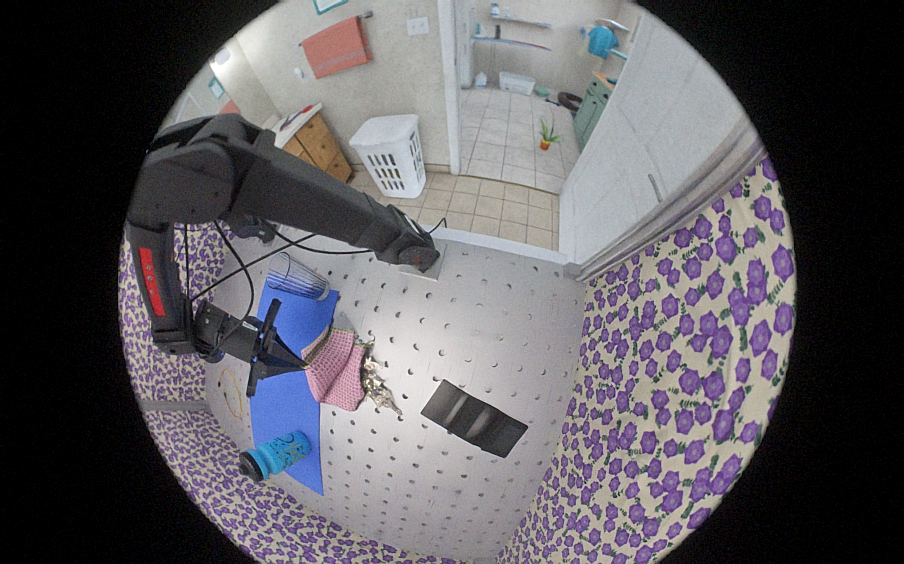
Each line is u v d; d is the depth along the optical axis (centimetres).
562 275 39.1
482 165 155.0
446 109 92.4
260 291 40.7
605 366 25.6
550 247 133.0
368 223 19.7
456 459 30.4
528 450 30.3
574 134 172.4
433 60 59.7
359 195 19.2
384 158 133.5
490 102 190.9
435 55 56.4
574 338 35.7
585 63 125.8
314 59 40.8
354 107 90.7
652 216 16.7
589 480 16.6
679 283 13.9
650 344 17.3
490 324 37.2
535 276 39.2
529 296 38.2
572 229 111.0
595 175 83.3
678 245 14.2
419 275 38.8
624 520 6.1
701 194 8.2
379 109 94.5
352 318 38.2
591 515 11.2
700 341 9.5
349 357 34.9
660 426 10.8
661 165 34.5
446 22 34.9
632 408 16.5
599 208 79.5
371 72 65.0
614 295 27.6
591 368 29.3
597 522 9.3
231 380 33.6
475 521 25.1
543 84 195.2
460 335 36.8
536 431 31.3
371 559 13.8
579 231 101.1
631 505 7.2
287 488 24.9
